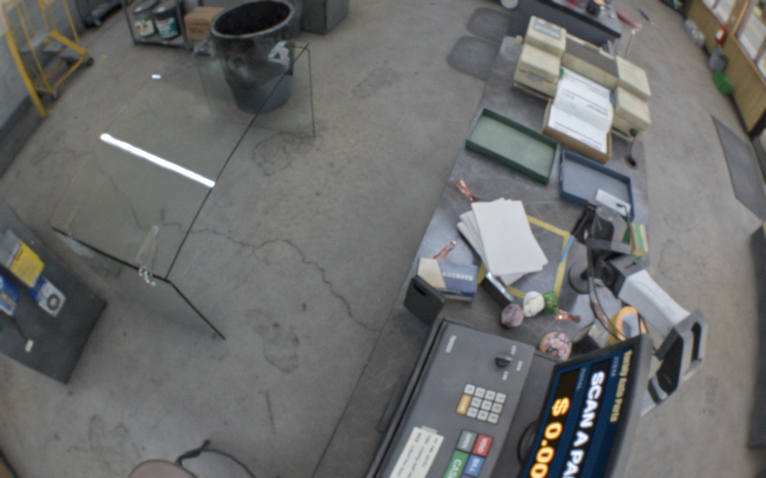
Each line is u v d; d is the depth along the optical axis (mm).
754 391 1706
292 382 1778
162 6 2783
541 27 1380
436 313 850
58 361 1482
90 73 2975
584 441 507
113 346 1742
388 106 2744
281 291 2009
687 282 2185
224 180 2336
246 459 1556
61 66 3117
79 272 1930
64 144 2462
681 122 3181
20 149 2435
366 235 2207
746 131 3453
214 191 2291
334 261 2116
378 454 690
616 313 952
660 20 4970
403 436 684
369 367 878
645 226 1141
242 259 2081
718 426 1612
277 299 1985
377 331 1940
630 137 1351
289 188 2332
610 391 519
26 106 2300
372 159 2482
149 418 1581
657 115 3146
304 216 2242
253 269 2057
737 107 3717
